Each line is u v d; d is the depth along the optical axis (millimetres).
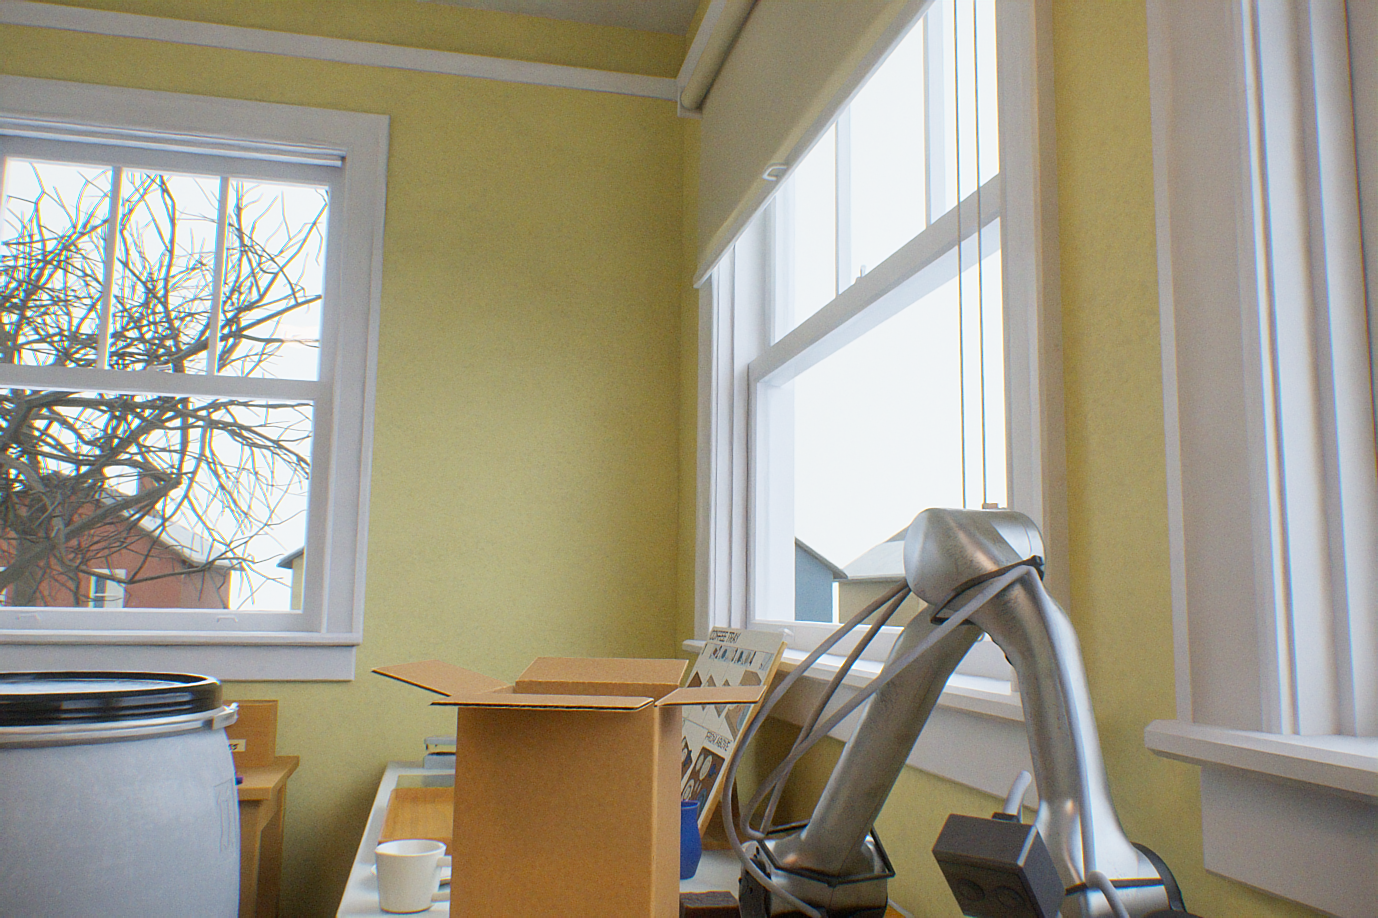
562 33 2608
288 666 2283
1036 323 962
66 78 2348
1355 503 694
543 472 2466
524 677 816
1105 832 608
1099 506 896
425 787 1794
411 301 2449
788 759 698
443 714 2354
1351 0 739
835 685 828
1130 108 878
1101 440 897
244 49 2432
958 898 484
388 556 2370
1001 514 735
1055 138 984
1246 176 729
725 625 2137
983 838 469
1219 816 722
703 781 1540
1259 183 728
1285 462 700
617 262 2566
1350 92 734
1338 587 691
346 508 2349
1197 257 767
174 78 2397
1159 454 823
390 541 2375
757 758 1814
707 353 2238
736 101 1992
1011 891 459
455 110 2527
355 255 2422
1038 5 998
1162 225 796
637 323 2558
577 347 2520
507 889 668
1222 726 721
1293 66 741
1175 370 775
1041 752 635
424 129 2505
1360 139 727
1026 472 982
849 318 1673
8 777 1210
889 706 792
